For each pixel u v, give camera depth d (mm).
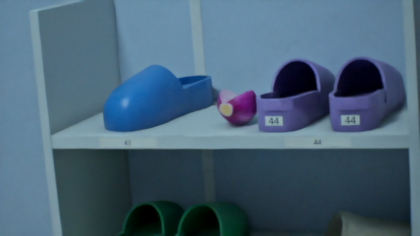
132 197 2106
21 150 2178
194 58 1995
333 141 1609
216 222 2014
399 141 1572
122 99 1760
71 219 1852
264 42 1942
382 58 1869
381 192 1919
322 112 1747
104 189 1983
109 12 2014
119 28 2041
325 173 1951
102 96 1981
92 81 1941
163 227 1891
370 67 1835
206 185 2040
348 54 1890
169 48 2012
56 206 1808
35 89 2136
